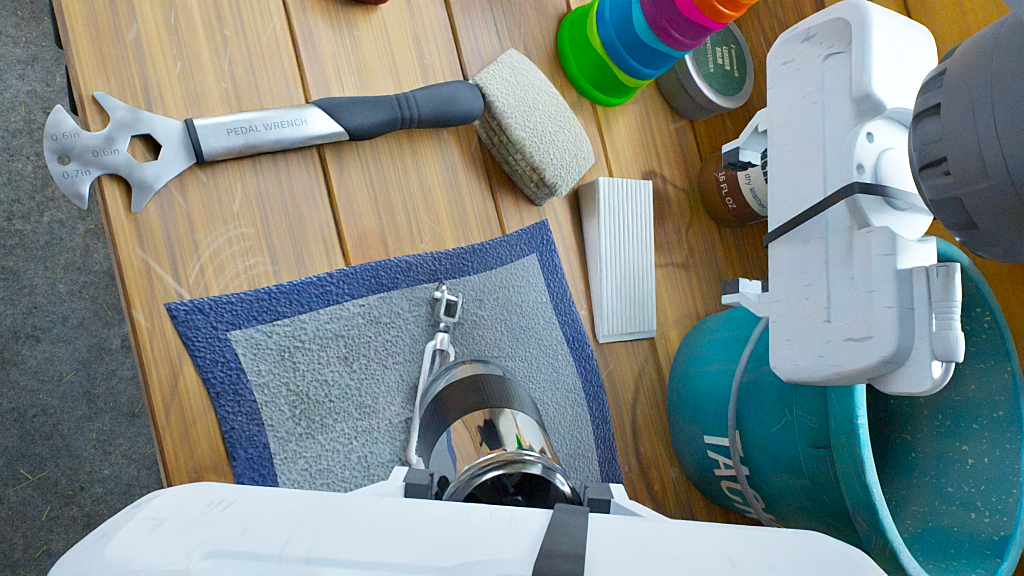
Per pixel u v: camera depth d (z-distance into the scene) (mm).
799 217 326
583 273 509
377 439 395
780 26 630
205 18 378
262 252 375
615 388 508
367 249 412
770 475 439
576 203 516
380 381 402
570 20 527
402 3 455
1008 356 493
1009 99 216
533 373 466
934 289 278
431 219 441
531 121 451
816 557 166
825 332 312
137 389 1096
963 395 518
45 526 1001
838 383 321
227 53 382
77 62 338
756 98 666
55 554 1002
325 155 406
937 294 277
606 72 510
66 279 1065
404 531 163
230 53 383
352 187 413
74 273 1072
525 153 451
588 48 506
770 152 360
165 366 339
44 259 1053
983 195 232
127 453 1074
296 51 408
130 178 339
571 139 469
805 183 334
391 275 416
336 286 395
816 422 396
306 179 397
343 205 407
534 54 516
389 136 433
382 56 439
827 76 333
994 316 490
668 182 581
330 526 162
